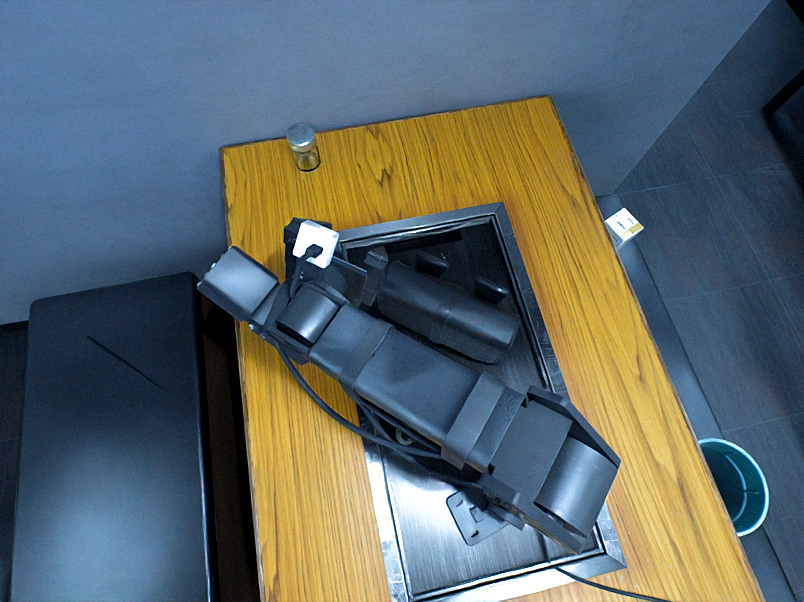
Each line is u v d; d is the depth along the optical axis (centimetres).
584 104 102.3
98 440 95.2
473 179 87.7
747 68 193.0
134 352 101.9
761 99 187.1
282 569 64.1
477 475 70.2
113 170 90.0
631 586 64.1
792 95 188.1
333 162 88.5
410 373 34.3
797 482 135.0
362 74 81.1
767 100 186.9
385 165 88.5
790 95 175.1
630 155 127.5
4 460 133.2
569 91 97.1
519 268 80.9
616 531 66.5
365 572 64.1
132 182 94.4
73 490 91.8
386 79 83.3
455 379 33.1
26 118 74.7
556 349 76.1
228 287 42.3
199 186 100.1
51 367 100.6
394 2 69.6
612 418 72.2
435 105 92.4
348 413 71.8
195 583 86.7
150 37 66.5
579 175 88.5
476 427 30.3
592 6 78.1
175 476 93.2
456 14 73.9
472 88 90.1
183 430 96.5
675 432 71.6
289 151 89.2
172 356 101.9
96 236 109.2
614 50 88.8
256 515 66.5
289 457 69.3
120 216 104.0
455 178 87.7
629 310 78.7
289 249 51.8
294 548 65.0
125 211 102.7
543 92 95.7
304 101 84.0
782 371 146.8
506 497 27.4
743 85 189.6
